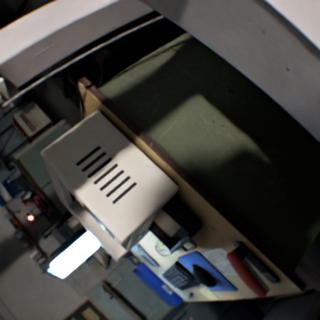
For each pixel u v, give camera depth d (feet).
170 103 2.594
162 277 5.070
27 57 1.804
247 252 2.086
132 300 10.942
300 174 2.458
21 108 14.145
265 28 0.970
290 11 0.812
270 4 0.851
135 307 10.822
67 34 1.943
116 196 2.158
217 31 1.145
